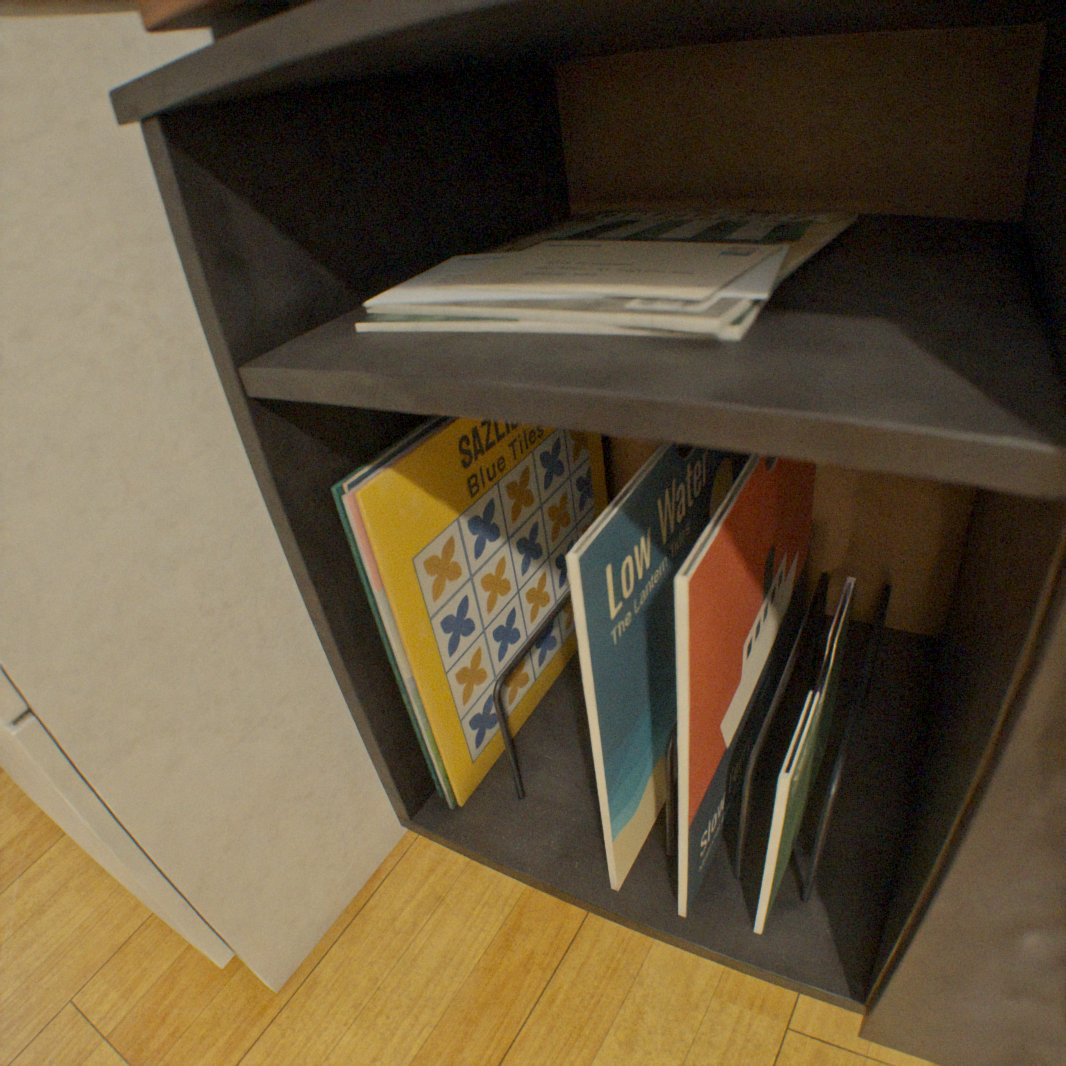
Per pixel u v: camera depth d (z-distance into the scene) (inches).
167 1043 20.61
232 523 17.95
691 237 17.10
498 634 23.62
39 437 13.09
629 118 21.89
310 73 11.24
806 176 20.27
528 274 15.17
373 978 22.41
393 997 21.77
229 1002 21.87
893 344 10.64
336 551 18.13
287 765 21.17
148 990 22.30
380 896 25.14
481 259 17.62
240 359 14.46
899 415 8.59
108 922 24.76
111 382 14.28
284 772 21.10
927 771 18.74
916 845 16.15
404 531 18.44
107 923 24.72
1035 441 7.65
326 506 17.53
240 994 22.12
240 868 19.99
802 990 17.19
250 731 19.65
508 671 21.11
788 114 19.47
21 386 12.54
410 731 22.38
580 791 23.53
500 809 23.33
